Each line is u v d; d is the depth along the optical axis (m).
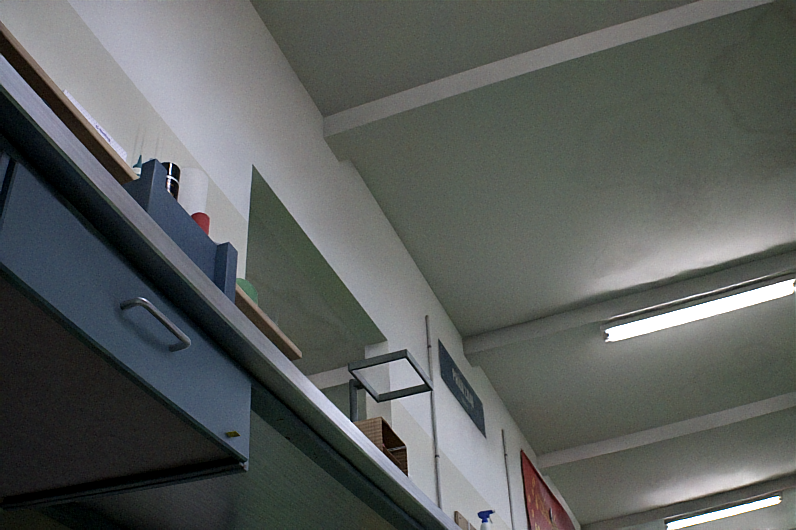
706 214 4.604
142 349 0.959
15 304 0.823
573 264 4.916
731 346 5.824
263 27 3.427
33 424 1.040
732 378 6.226
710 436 6.770
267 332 2.275
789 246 4.890
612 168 4.267
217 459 1.138
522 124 3.992
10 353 0.898
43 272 0.819
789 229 4.753
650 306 5.108
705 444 7.214
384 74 3.706
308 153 3.599
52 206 0.856
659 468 7.573
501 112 3.924
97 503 1.628
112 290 0.929
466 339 5.476
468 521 4.500
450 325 5.272
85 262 0.892
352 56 3.614
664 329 5.569
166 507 1.649
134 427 1.052
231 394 1.134
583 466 7.056
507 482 5.774
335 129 3.818
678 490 8.102
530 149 4.131
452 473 4.546
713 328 5.604
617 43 3.468
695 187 4.414
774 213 4.625
